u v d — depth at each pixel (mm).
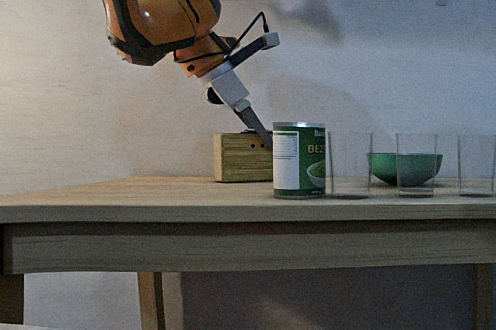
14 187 962
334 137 1075
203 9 720
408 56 1089
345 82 1069
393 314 1134
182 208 569
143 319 970
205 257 599
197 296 1050
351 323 1118
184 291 1044
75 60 961
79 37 959
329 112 1068
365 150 1090
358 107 1079
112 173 995
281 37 1037
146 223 582
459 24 1104
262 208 586
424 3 1086
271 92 1043
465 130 1128
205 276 1050
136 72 988
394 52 1083
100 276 1007
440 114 1114
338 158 1080
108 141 988
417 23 1087
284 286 1083
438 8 1093
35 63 949
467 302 1165
